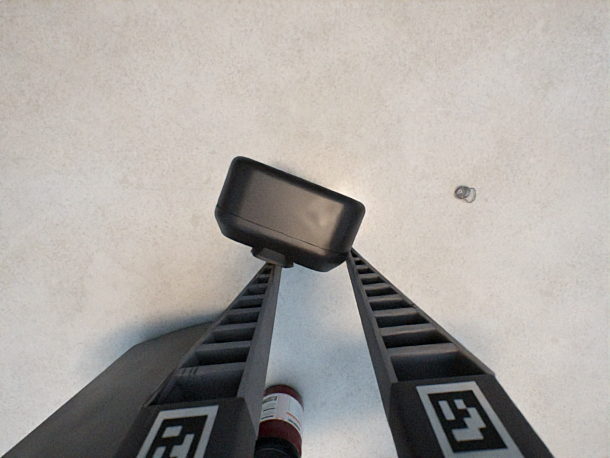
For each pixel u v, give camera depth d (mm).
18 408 320
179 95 282
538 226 303
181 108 283
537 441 59
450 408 67
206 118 285
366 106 285
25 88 279
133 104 282
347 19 275
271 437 249
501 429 62
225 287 306
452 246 304
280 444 244
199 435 66
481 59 282
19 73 277
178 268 303
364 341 316
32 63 276
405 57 280
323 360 318
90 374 316
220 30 275
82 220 295
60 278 302
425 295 311
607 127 291
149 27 274
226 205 130
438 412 66
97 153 287
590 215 302
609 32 280
